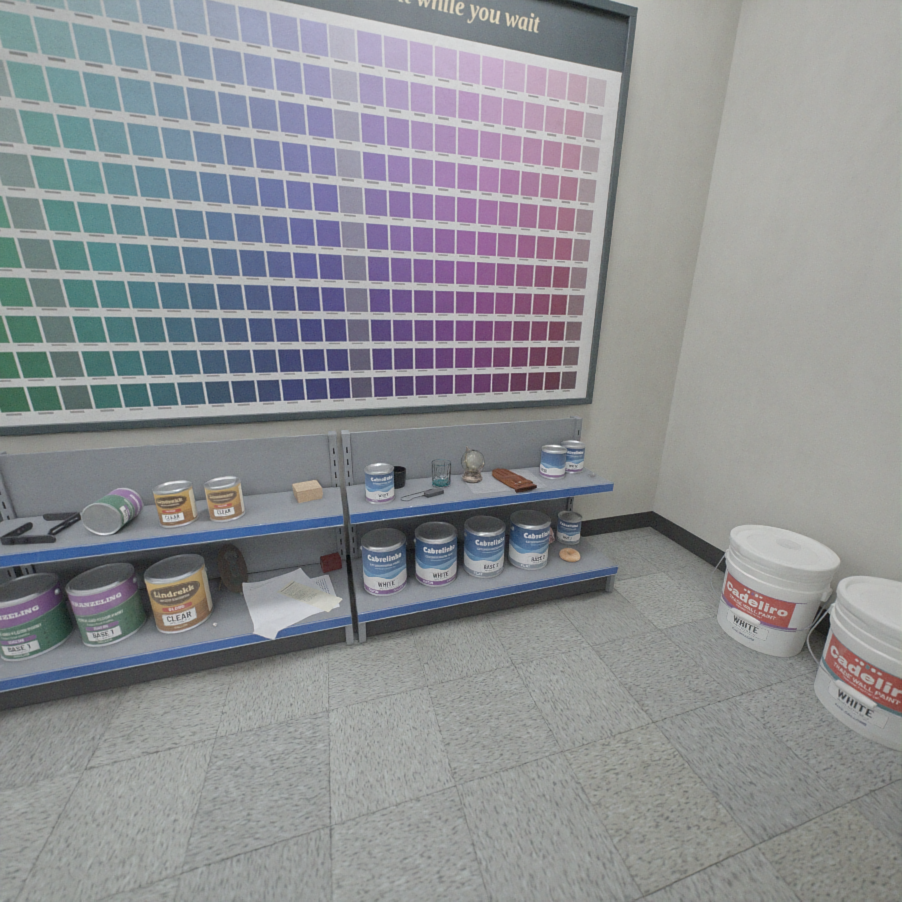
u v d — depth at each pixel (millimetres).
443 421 1789
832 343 1430
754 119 1621
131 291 1318
